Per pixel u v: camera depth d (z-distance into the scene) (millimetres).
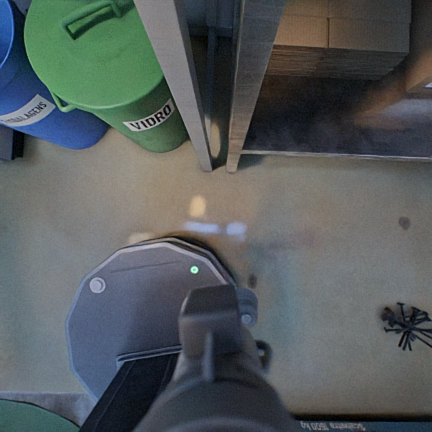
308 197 832
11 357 784
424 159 548
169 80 266
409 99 543
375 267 832
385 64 485
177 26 189
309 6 443
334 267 827
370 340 823
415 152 539
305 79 537
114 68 406
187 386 69
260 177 829
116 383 456
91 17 404
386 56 461
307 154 542
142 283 554
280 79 535
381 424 762
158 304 553
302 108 534
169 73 253
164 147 757
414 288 834
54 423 781
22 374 783
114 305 550
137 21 409
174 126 651
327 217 832
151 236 811
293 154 546
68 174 809
